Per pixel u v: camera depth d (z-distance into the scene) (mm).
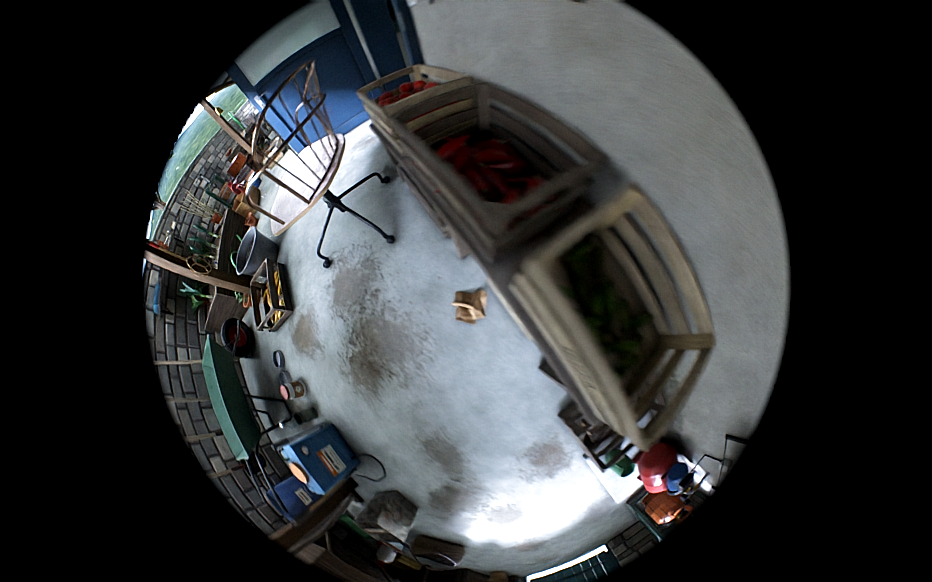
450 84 417
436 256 1010
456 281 973
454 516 648
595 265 448
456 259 997
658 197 292
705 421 218
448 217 550
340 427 840
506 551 467
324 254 1086
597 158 298
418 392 871
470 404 842
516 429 792
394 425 836
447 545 506
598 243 487
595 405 351
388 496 654
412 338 931
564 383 432
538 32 171
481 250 487
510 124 475
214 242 910
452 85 424
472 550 500
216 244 876
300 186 580
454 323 932
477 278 968
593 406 368
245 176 1375
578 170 293
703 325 223
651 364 370
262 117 168
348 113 1220
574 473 673
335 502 458
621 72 139
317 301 1021
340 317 985
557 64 240
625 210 342
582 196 553
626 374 401
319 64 539
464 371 880
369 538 503
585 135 372
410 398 867
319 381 912
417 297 972
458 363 890
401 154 633
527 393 831
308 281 1058
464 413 833
